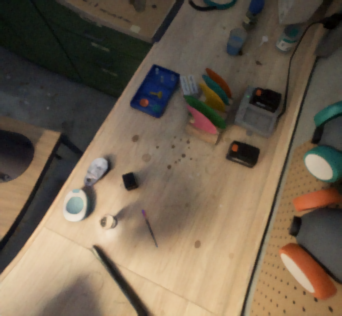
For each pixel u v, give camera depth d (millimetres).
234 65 1011
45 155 936
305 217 352
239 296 629
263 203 756
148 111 883
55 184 1443
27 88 1966
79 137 1829
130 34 1084
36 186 910
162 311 682
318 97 759
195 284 710
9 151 833
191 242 752
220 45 1048
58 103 1928
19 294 691
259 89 895
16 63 2043
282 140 840
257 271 650
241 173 840
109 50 1306
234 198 808
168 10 1114
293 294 432
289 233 364
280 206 632
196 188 814
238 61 1020
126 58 1306
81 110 1914
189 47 1037
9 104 1904
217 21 1100
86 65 1582
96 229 754
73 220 726
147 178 820
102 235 748
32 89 1965
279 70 1013
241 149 806
